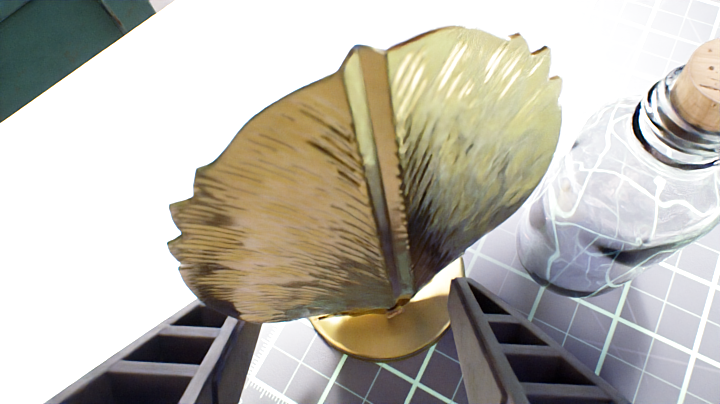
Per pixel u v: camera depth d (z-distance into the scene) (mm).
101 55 239
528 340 103
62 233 201
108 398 81
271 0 243
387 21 230
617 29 213
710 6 213
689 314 163
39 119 226
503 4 225
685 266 170
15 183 213
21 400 175
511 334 107
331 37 229
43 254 198
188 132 215
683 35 209
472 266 177
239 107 218
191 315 102
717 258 170
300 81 221
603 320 165
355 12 234
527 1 224
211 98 222
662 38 209
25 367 180
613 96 200
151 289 188
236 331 96
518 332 106
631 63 205
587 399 81
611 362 160
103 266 193
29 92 358
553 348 95
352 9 235
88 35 365
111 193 206
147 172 209
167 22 243
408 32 223
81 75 235
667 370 157
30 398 175
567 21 217
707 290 166
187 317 101
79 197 207
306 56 226
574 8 220
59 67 363
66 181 211
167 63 232
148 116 221
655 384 156
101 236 199
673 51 206
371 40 226
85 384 76
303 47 229
